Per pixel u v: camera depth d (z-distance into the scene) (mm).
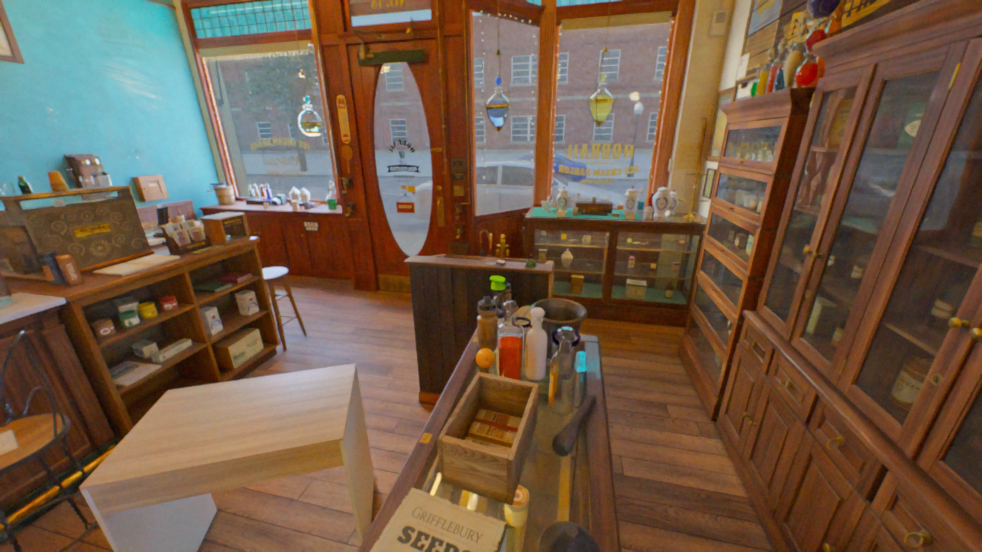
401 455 2168
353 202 4202
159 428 1380
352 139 3934
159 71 4581
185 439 1328
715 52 3483
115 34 4126
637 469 2061
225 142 5303
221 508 1863
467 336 2324
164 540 1470
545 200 4432
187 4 4688
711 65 3524
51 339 1819
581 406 992
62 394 1879
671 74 3714
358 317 3883
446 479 796
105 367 1991
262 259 5147
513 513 981
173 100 4761
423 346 2432
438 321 2337
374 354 3203
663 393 2676
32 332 1758
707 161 3711
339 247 4805
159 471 1199
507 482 739
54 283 1939
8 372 1692
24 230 1890
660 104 3874
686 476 2015
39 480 1826
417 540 607
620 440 2261
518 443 752
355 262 4495
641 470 2055
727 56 3383
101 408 2038
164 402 1519
